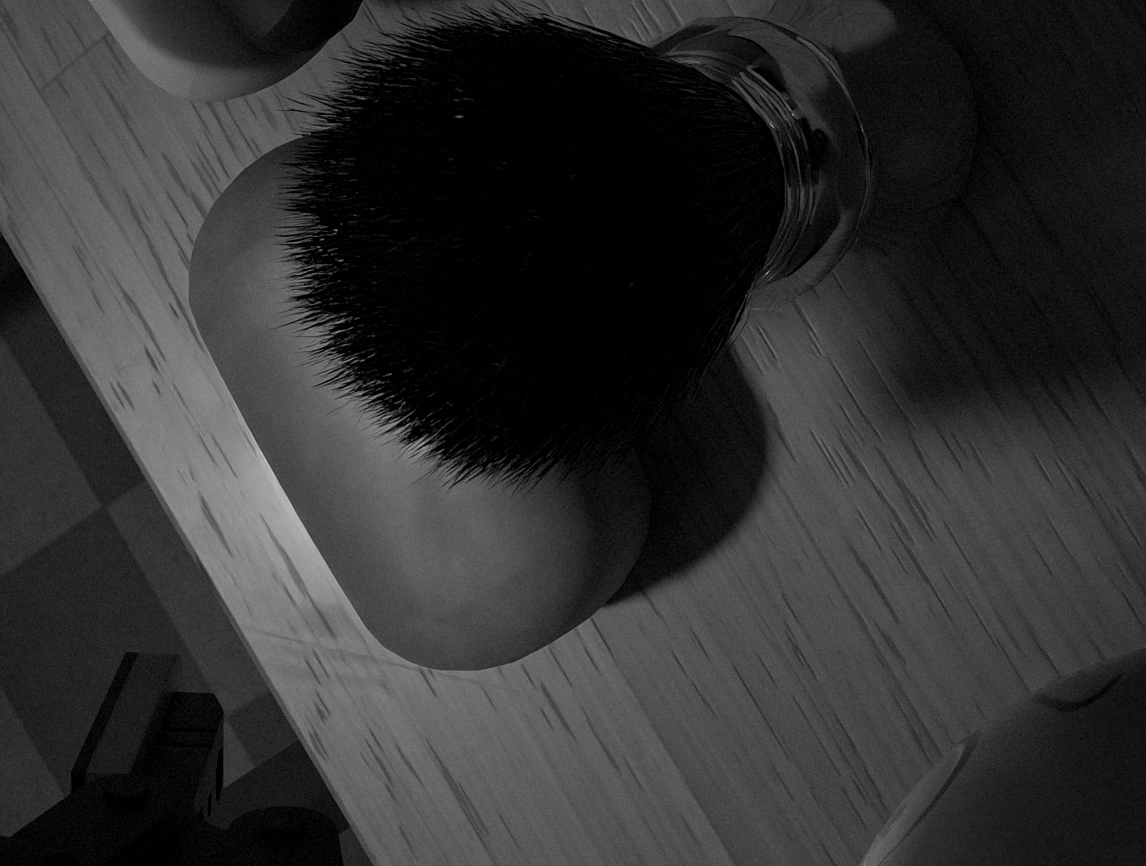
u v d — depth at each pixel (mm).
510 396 244
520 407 240
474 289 239
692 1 351
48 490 1611
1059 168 332
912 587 357
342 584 373
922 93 316
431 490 354
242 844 252
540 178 251
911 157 313
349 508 364
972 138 329
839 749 369
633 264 244
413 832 410
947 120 320
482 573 353
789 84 285
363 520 363
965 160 328
